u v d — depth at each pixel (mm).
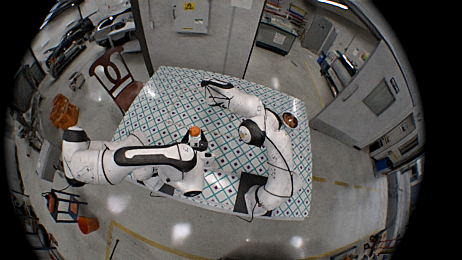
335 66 2374
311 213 1465
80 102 1957
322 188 1634
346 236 1205
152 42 1387
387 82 478
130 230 1216
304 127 1187
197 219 1395
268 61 2886
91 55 2999
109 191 1379
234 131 1087
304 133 1156
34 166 1029
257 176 923
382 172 1765
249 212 806
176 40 1350
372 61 501
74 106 1685
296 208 855
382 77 513
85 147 307
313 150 1906
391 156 1382
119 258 985
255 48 3154
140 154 323
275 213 820
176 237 1273
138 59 2589
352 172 1792
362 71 723
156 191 847
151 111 1107
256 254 1228
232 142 1046
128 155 305
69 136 237
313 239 1278
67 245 712
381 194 1531
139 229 1246
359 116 1297
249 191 853
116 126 1787
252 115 535
